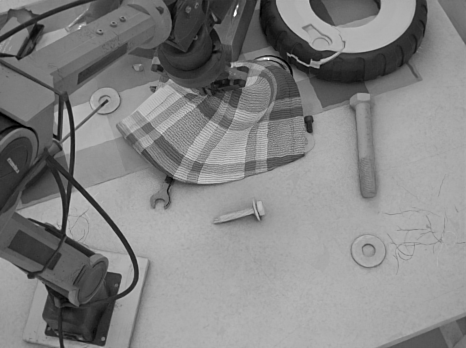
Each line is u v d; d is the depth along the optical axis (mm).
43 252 697
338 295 925
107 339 895
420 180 997
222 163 1009
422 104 1054
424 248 951
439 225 965
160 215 982
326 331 903
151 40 711
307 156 1019
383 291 925
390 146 1023
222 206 986
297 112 1047
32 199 996
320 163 1013
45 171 1016
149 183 1005
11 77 570
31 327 904
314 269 942
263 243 960
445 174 1000
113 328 902
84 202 994
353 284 931
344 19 1128
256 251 955
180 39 750
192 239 965
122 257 946
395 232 962
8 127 535
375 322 907
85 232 973
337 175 1004
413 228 964
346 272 939
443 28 1118
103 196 997
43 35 1128
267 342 899
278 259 949
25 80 571
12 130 536
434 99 1057
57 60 601
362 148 999
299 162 1014
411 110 1050
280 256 951
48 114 562
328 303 920
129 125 1016
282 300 924
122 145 1033
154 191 999
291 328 906
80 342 894
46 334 895
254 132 1029
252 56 1098
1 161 529
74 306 804
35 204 994
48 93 565
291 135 1029
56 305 820
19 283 941
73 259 748
